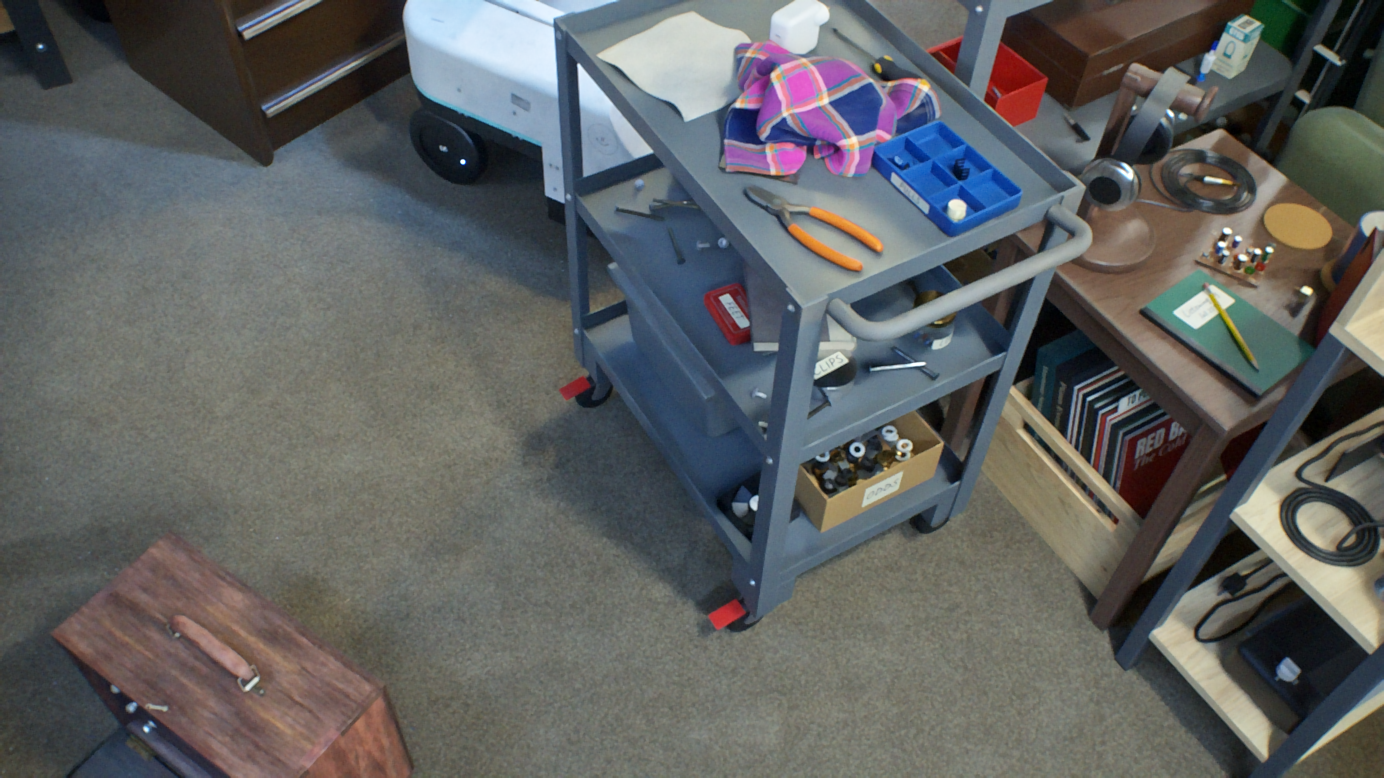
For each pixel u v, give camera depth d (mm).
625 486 2150
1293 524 1583
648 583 2029
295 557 2042
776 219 1470
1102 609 1968
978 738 1877
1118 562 1944
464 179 2590
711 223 1882
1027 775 1843
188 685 1567
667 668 1934
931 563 2069
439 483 2143
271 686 1569
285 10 2474
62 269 2439
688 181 1486
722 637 1971
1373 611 1511
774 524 1680
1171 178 1871
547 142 2346
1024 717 1900
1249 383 1605
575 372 2310
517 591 2013
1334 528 1586
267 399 2249
